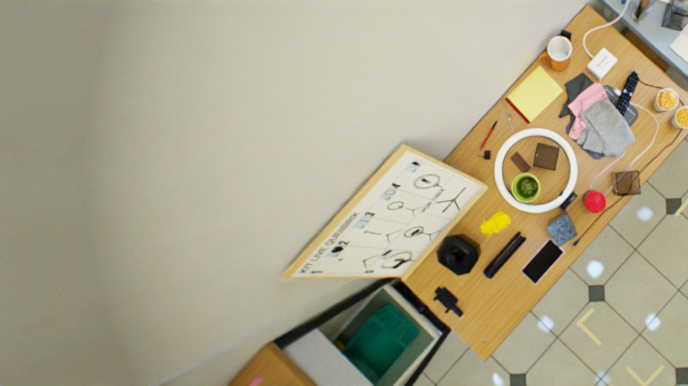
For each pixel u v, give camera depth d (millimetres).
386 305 1324
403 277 841
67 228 257
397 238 736
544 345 1629
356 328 1339
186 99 259
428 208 747
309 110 370
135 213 293
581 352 1626
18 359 304
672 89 873
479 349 849
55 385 363
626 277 1639
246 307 589
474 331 852
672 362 1618
